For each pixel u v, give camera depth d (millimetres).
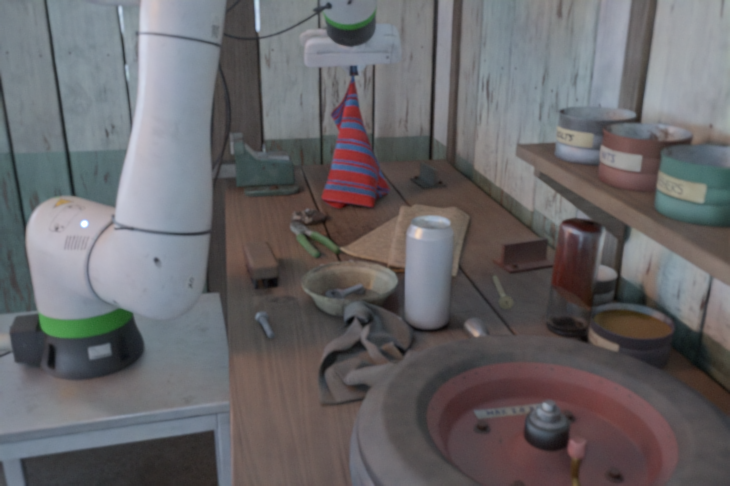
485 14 1650
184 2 860
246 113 2021
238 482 723
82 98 1928
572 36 1244
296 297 1138
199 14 870
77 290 984
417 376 696
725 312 896
